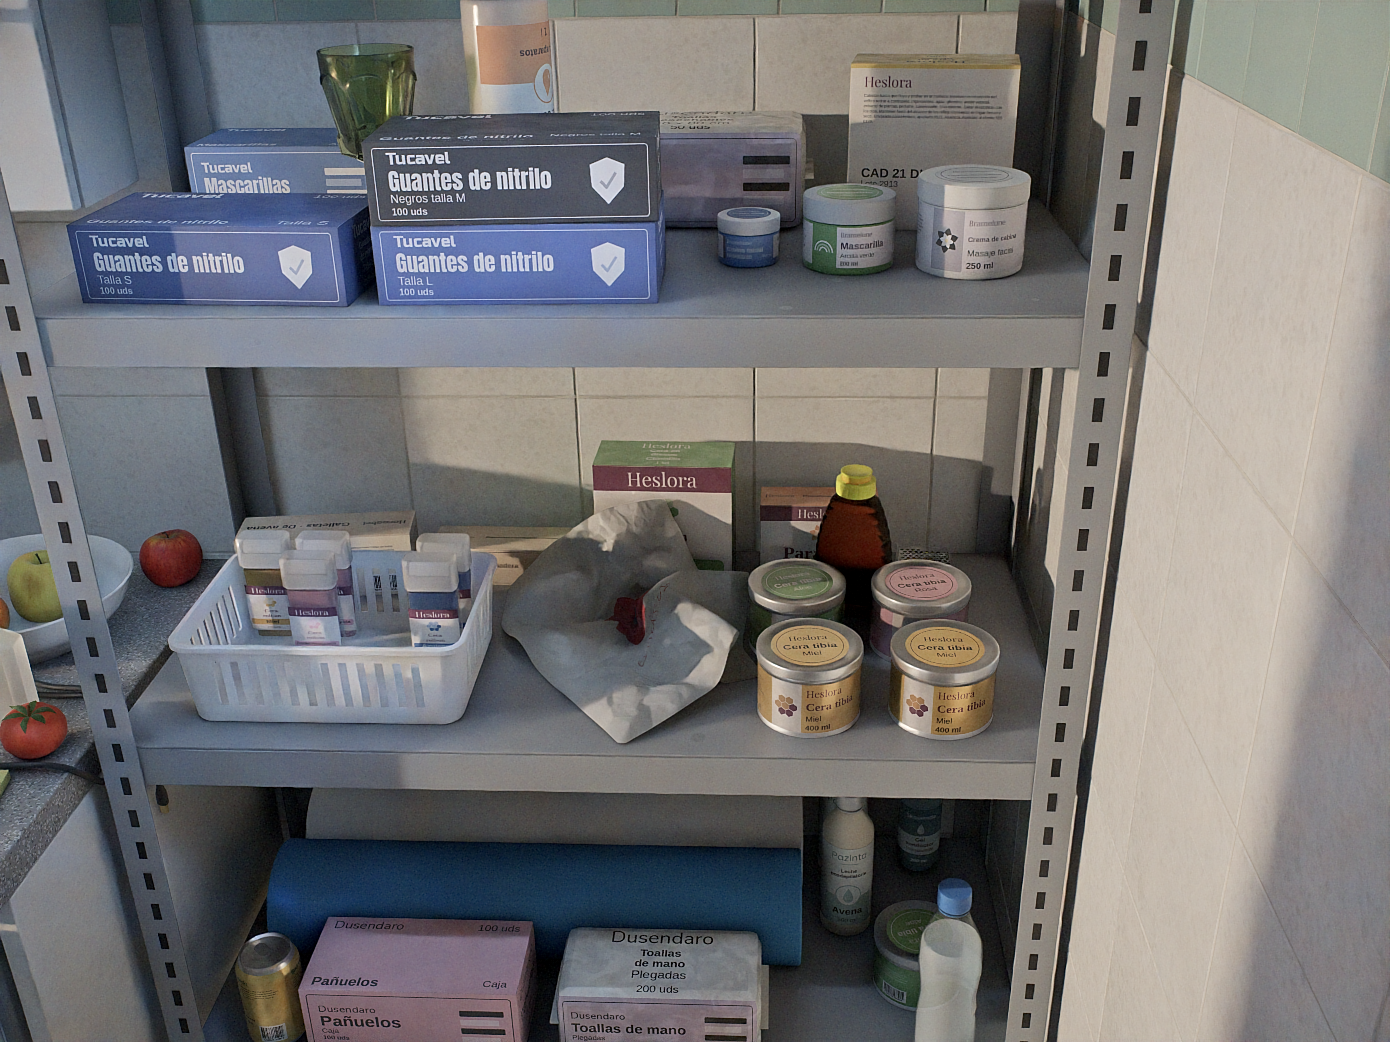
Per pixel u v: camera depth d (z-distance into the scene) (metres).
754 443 1.583
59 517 1.178
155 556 1.573
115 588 1.543
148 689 1.374
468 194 1.071
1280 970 0.783
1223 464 0.887
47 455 1.152
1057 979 1.384
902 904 1.573
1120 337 1.060
